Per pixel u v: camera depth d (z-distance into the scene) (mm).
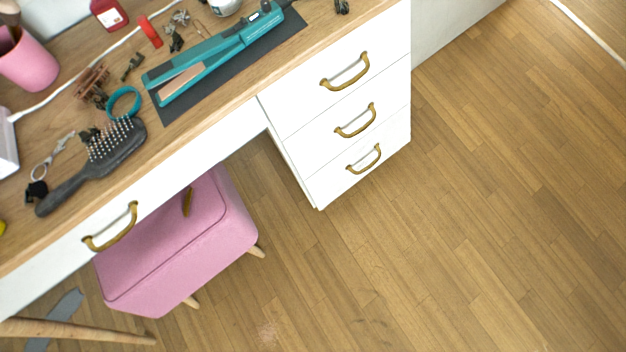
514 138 1505
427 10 1423
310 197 1221
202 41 693
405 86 1108
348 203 1403
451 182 1432
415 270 1300
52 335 808
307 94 847
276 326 1224
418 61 1624
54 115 688
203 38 758
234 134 773
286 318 1236
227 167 1468
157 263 878
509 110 1558
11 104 702
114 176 630
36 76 689
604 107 1562
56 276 672
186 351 1184
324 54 797
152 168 658
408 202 1402
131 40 765
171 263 894
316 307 1251
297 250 1332
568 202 1391
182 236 900
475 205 1394
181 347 1189
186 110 682
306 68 789
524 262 1304
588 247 1319
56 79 727
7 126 652
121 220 702
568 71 1640
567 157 1467
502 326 1218
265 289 1275
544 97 1584
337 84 895
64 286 1268
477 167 1456
